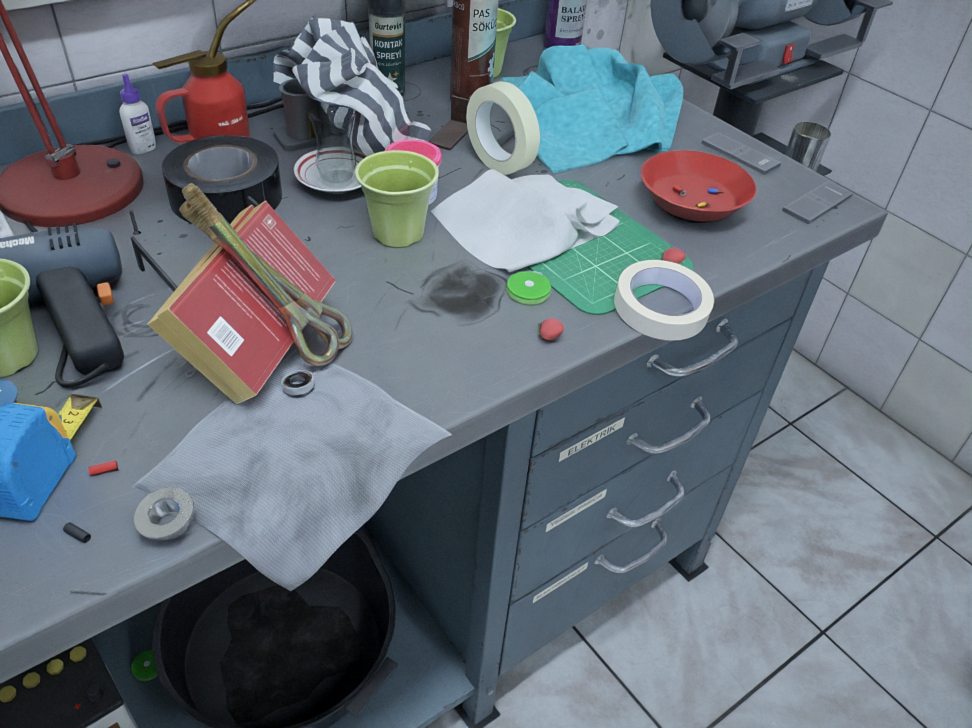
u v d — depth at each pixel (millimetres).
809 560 1756
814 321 2158
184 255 955
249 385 759
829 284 2077
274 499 704
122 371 814
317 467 722
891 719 1515
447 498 1203
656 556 1508
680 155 1117
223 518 690
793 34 1527
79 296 821
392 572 1528
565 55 1298
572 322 908
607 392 1020
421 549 1384
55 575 649
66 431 737
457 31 1187
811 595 1694
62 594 638
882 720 1512
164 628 1327
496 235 990
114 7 1054
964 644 1633
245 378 757
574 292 942
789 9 1472
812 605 1677
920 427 2018
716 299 959
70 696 1152
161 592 673
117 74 1104
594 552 1315
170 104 1154
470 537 1187
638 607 1651
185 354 754
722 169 1108
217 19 1140
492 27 1186
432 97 1279
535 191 976
